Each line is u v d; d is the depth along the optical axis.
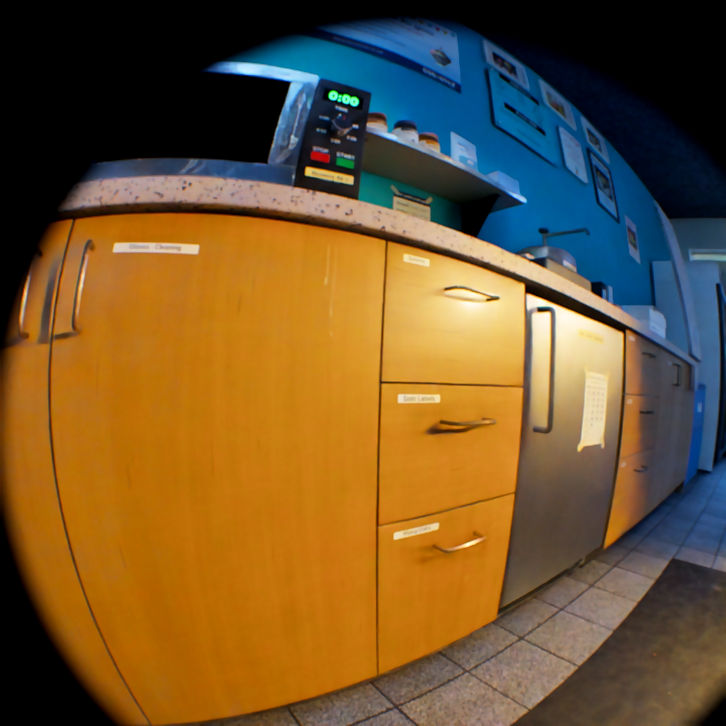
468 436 0.683
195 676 0.416
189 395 0.399
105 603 0.333
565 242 1.910
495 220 1.538
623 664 0.699
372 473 0.572
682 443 1.880
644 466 1.319
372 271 0.524
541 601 1.070
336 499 0.540
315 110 0.476
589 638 0.844
